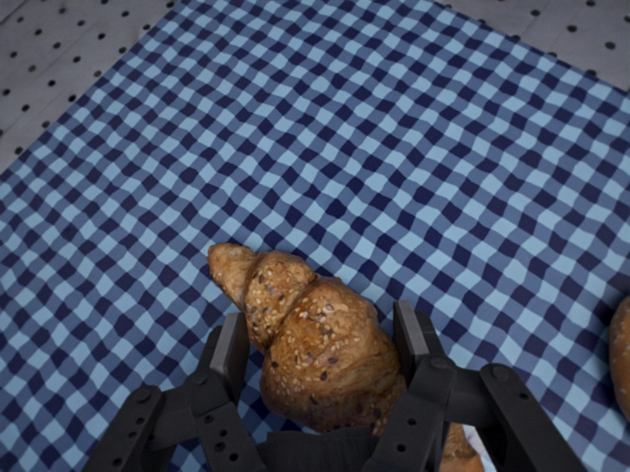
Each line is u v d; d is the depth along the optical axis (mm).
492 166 232
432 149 240
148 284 233
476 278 212
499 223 221
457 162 235
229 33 288
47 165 269
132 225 247
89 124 276
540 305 204
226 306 223
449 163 236
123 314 229
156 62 287
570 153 229
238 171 250
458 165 235
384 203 232
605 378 191
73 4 318
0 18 319
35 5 323
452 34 265
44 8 321
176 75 281
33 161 271
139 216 248
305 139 252
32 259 247
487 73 252
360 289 218
